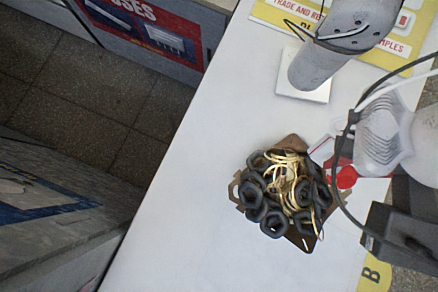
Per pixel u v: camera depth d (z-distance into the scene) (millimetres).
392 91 285
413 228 278
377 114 275
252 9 797
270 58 777
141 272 674
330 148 472
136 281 670
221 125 741
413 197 290
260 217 584
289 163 664
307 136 738
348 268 681
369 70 773
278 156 623
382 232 281
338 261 683
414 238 278
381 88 283
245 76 767
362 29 444
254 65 773
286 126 742
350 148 328
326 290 672
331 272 679
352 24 448
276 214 593
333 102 756
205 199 705
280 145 655
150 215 697
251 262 680
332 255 686
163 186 710
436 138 251
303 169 687
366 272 1569
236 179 628
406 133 275
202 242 687
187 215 698
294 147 665
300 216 611
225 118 744
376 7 423
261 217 584
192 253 682
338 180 423
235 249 685
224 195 708
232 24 795
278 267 679
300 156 656
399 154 268
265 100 755
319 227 600
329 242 691
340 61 565
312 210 604
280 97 757
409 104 757
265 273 676
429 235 279
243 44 784
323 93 744
